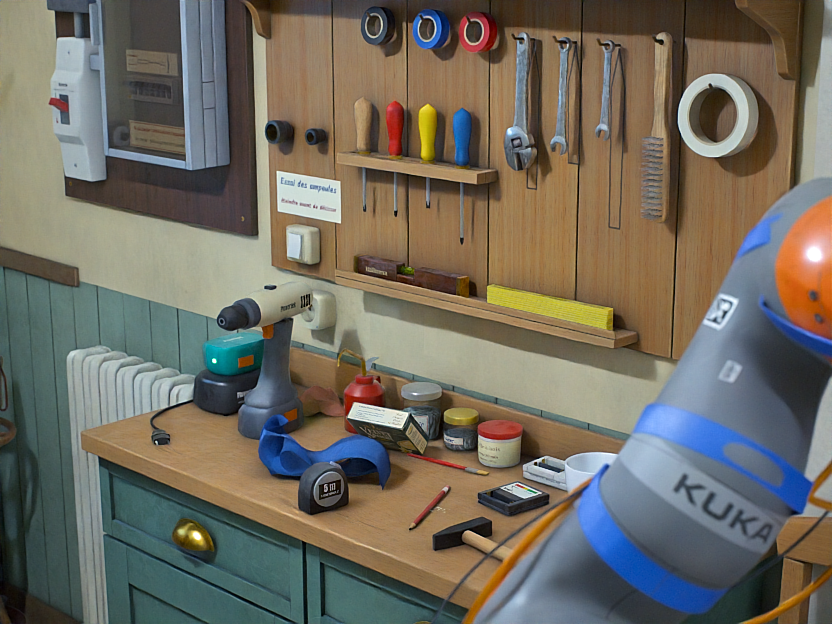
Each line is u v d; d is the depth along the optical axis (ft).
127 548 8.490
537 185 7.646
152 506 8.278
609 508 3.797
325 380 9.103
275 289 8.286
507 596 3.995
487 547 6.753
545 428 7.926
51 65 10.634
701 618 6.764
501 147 7.768
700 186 6.961
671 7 6.891
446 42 7.900
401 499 7.457
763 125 6.670
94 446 8.391
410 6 8.032
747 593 7.032
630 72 7.117
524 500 7.288
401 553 6.820
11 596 12.434
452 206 8.087
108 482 8.500
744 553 3.710
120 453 8.217
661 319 7.257
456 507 7.353
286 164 8.974
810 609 6.822
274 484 7.660
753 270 3.807
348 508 7.345
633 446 3.814
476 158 7.903
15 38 10.900
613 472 3.840
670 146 7.037
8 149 11.245
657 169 6.984
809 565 6.608
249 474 7.800
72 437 10.550
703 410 3.713
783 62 6.456
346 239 8.725
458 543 6.888
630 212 7.269
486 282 8.017
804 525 6.527
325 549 7.123
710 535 3.662
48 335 11.332
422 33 7.872
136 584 8.495
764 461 3.648
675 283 7.162
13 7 10.844
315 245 8.852
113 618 8.739
